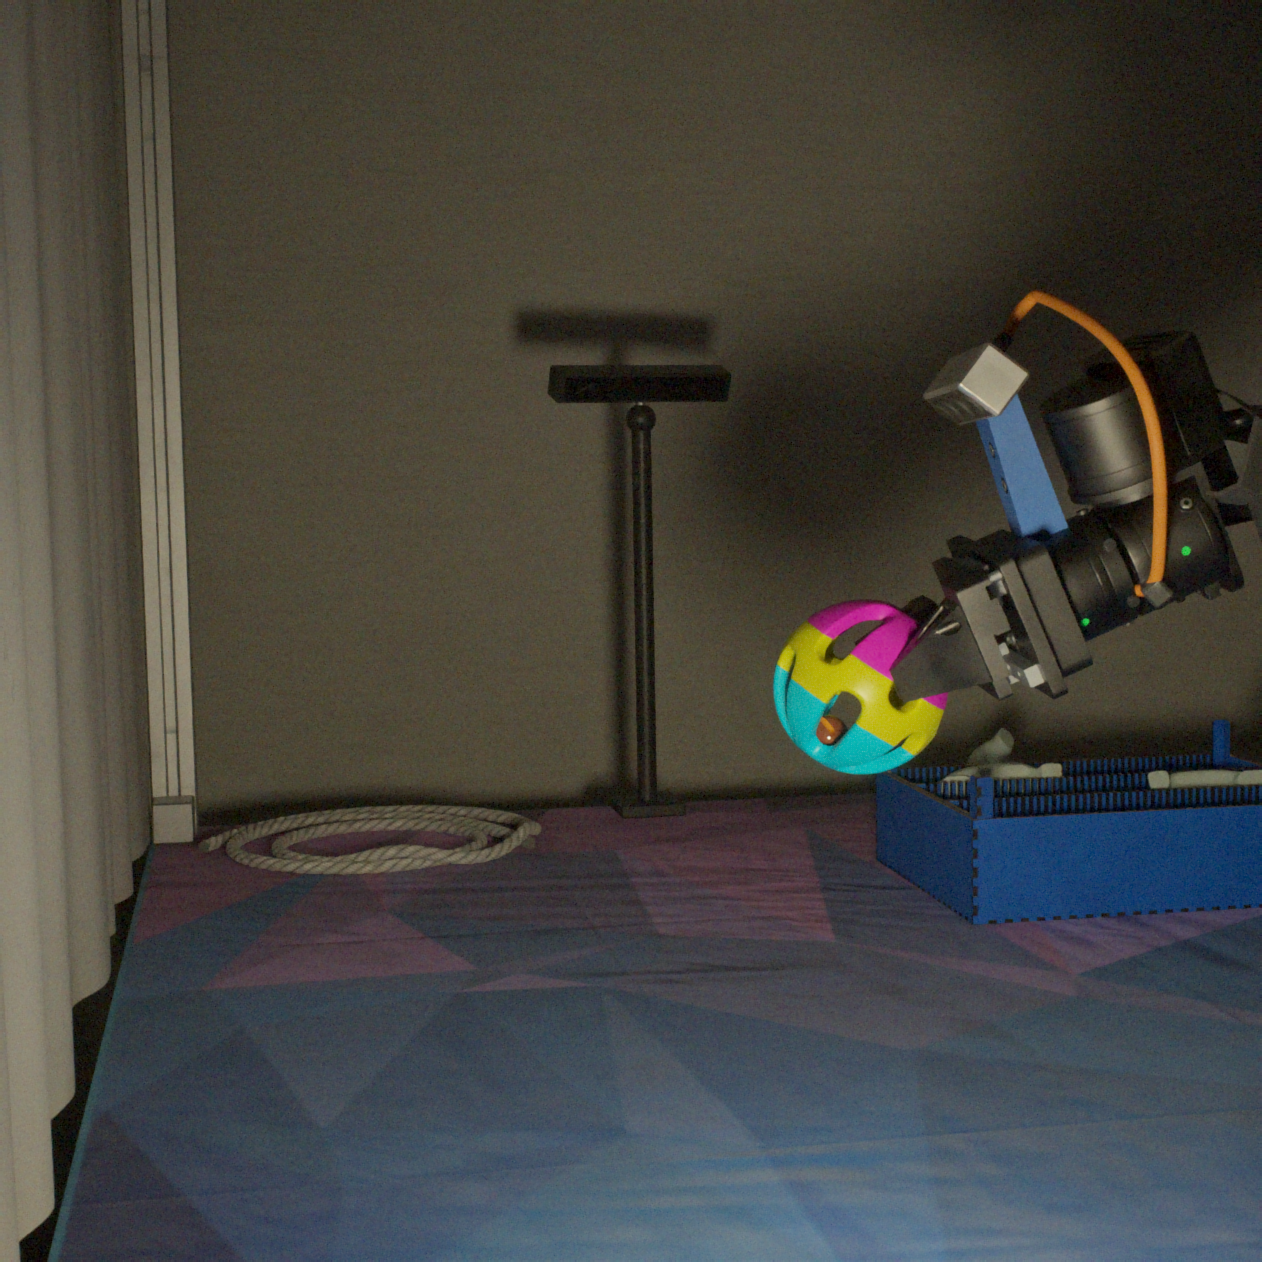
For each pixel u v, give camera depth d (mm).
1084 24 2455
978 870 1439
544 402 2375
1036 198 2463
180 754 1823
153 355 1797
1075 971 1312
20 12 1025
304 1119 1050
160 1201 939
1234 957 1340
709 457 2417
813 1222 900
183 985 1317
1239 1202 915
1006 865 1442
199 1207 931
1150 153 2485
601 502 2398
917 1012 1225
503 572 2384
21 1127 897
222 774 2344
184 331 2293
